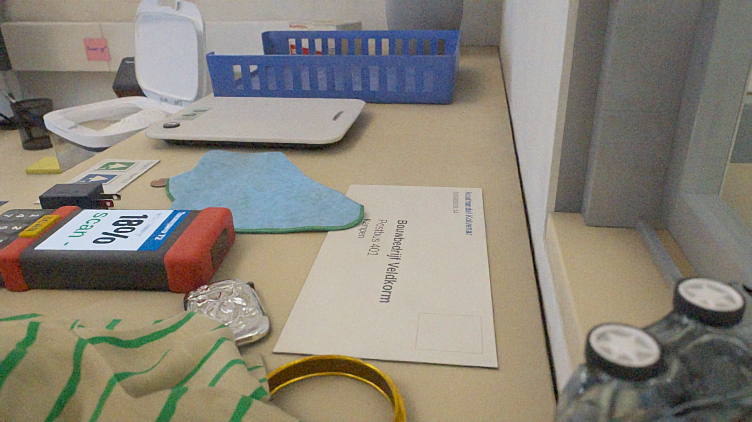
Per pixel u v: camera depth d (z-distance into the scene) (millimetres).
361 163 551
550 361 299
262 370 263
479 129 645
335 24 1060
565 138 326
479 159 553
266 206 447
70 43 1318
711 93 261
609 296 258
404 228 416
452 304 325
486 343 292
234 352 257
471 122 672
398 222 425
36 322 220
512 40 758
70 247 349
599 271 278
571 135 325
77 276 346
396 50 1078
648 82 286
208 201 455
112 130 946
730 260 224
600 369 147
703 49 261
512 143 596
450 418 249
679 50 277
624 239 308
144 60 1042
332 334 302
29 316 290
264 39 985
